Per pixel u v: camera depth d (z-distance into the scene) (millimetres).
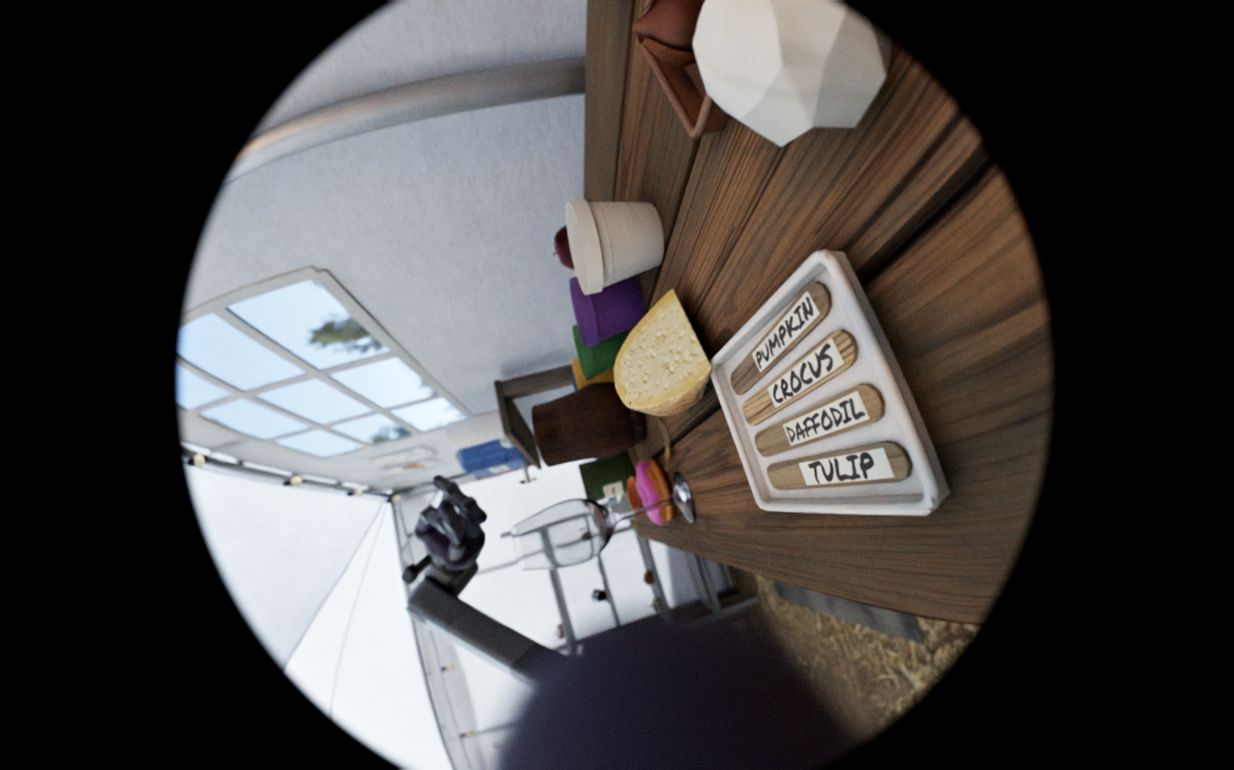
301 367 957
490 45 437
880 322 151
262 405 1063
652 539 862
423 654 2535
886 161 127
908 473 146
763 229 212
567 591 2743
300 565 1769
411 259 752
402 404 1395
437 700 2405
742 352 262
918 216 122
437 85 432
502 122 550
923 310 130
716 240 266
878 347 142
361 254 694
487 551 2789
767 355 229
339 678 1826
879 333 148
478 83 442
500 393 1304
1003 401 107
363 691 1916
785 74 98
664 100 282
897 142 120
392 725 1958
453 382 1352
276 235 583
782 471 243
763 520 301
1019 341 97
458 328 1044
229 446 1259
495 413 1436
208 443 1165
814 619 1763
